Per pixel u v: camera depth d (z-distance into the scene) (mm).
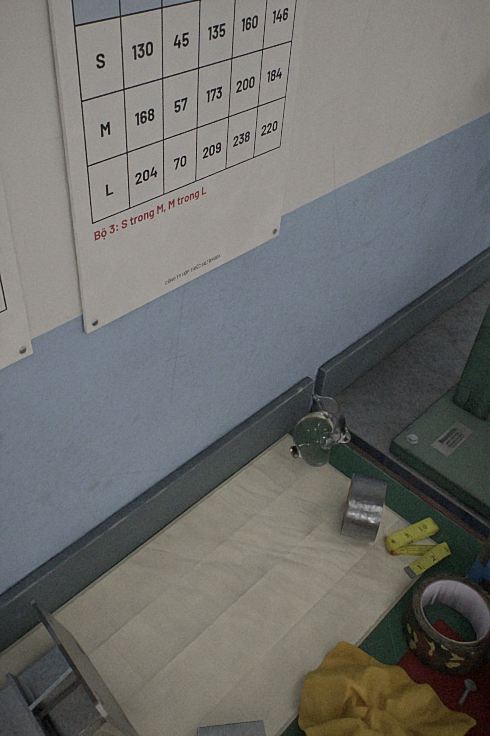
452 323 1479
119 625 936
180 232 750
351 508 1005
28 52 530
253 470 1146
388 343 1351
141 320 791
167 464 1003
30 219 608
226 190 770
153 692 876
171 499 1025
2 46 513
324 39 774
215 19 635
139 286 746
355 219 1038
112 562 993
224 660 912
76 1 529
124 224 683
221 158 737
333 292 1108
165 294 799
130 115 620
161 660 906
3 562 836
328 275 1066
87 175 619
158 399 899
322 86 815
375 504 1003
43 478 809
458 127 1132
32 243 623
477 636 959
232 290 895
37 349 695
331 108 850
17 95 541
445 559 1051
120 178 649
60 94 561
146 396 876
